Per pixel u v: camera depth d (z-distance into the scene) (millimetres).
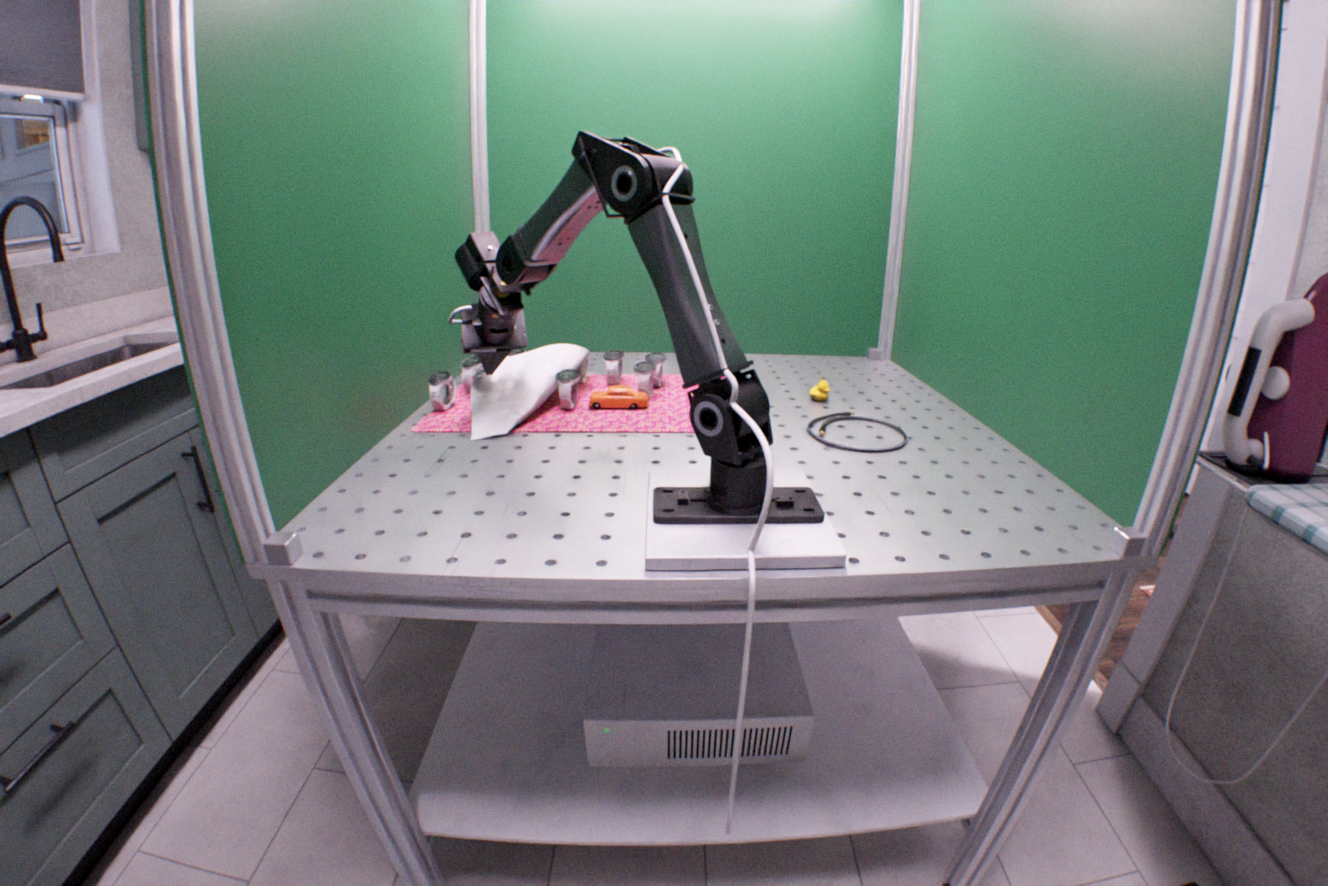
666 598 585
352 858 944
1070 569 588
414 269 979
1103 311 690
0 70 877
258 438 568
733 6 1160
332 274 708
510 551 597
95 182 1260
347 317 757
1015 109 844
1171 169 543
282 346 607
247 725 1207
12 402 711
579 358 1077
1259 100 402
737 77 1226
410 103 890
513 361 1036
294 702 1302
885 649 1271
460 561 575
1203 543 1036
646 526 625
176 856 857
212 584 1199
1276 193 813
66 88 1083
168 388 1062
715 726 935
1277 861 736
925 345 1265
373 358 843
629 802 900
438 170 1051
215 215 472
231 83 461
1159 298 587
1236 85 411
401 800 754
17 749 637
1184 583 1083
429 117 978
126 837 861
